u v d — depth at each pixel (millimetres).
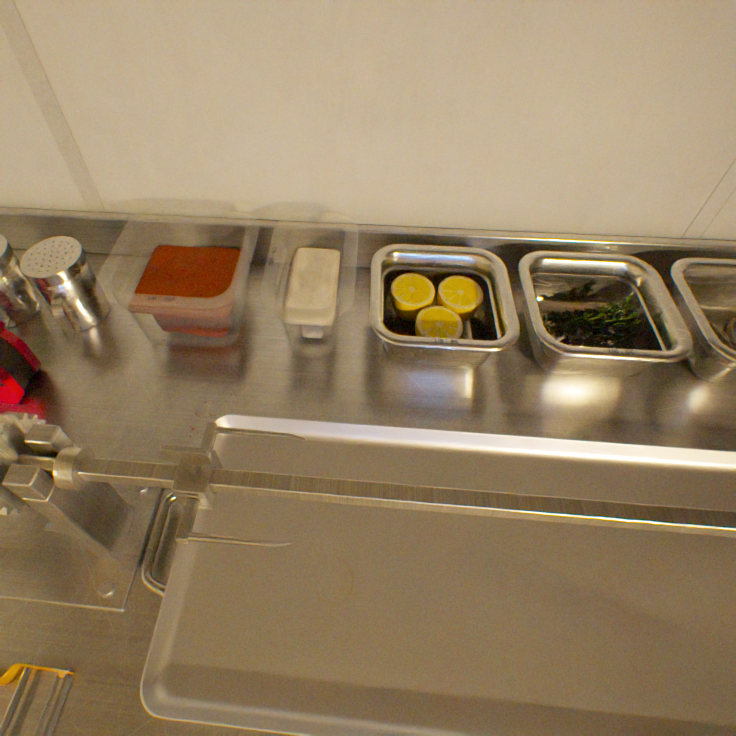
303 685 350
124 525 410
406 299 539
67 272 515
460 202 567
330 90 484
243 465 461
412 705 341
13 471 291
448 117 493
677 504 429
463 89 471
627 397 505
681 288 512
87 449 313
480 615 377
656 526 279
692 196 533
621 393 508
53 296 522
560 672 352
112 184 595
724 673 350
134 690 352
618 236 576
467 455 463
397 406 503
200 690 349
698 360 503
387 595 387
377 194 569
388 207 581
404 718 337
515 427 485
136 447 478
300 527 423
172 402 511
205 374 534
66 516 325
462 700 343
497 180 541
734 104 458
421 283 555
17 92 517
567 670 353
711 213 547
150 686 342
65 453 302
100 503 368
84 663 363
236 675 355
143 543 414
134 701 348
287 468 458
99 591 384
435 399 507
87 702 348
